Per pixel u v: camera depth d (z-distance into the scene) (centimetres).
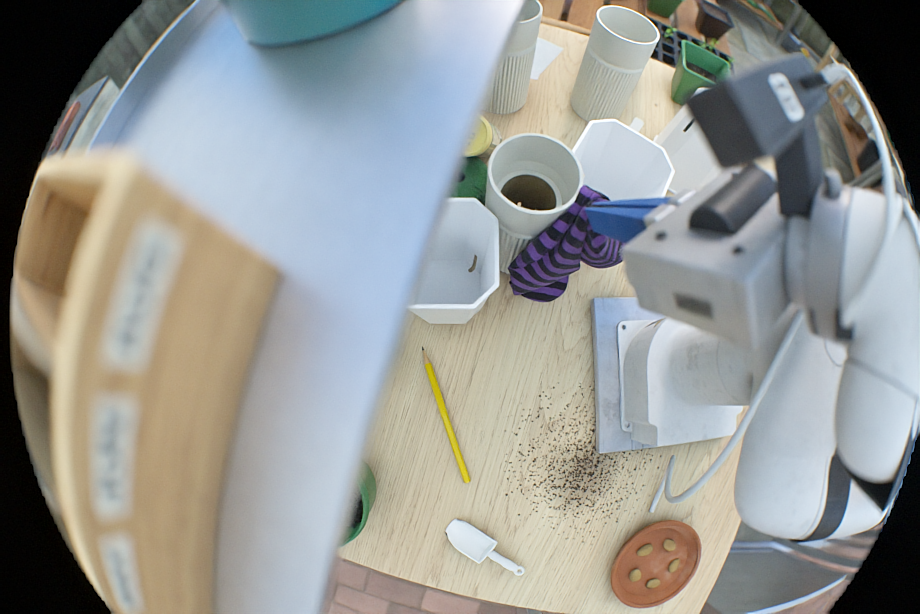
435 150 12.0
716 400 31.6
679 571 42.7
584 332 48.5
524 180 39.5
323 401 10.8
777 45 167.5
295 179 11.9
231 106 12.5
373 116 12.2
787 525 17.4
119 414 5.5
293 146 12.1
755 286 13.8
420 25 13.0
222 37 13.4
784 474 18.2
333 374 10.9
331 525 10.2
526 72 45.9
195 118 12.5
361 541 44.3
